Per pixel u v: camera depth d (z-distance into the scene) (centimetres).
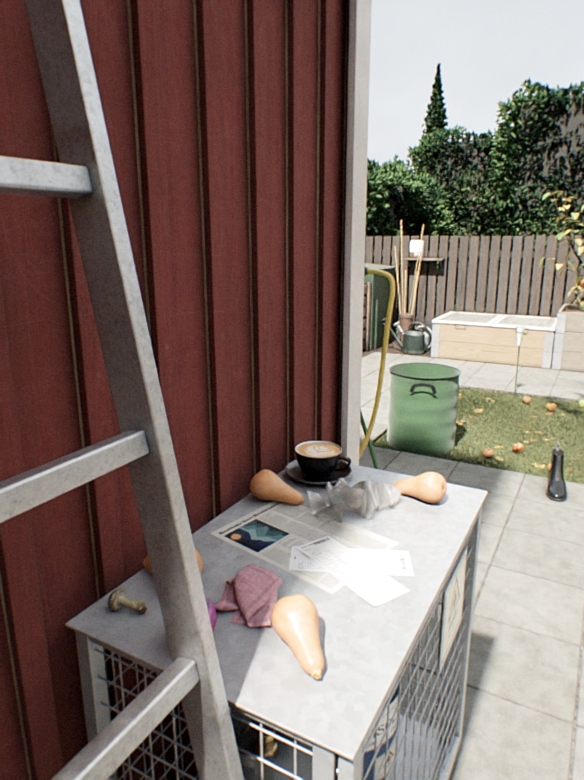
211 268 107.6
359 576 96.7
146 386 60.4
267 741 98.7
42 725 84.6
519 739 151.0
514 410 444.6
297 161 130.4
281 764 99.1
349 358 165.5
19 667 80.1
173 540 63.5
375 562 100.8
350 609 88.3
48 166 53.3
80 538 89.7
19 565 77.7
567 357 561.4
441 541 107.7
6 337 72.0
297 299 138.4
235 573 97.9
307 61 133.3
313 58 135.6
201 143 102.6
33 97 73.5
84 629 84.0
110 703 99.4
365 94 153.3
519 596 211.0
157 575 66.2
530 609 203.6
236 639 81.8
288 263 135.7
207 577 96.7
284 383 142.3
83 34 56.2
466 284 677.7
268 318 127.6
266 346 128.2
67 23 54.8
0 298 70.6
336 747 64.4
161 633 83.1
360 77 149.3
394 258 708.1
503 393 492.3
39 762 84.9
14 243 73.7
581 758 145.4
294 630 77.0
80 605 91.4
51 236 78.5
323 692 72.2
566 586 216.9
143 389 60.6
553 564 231.4
